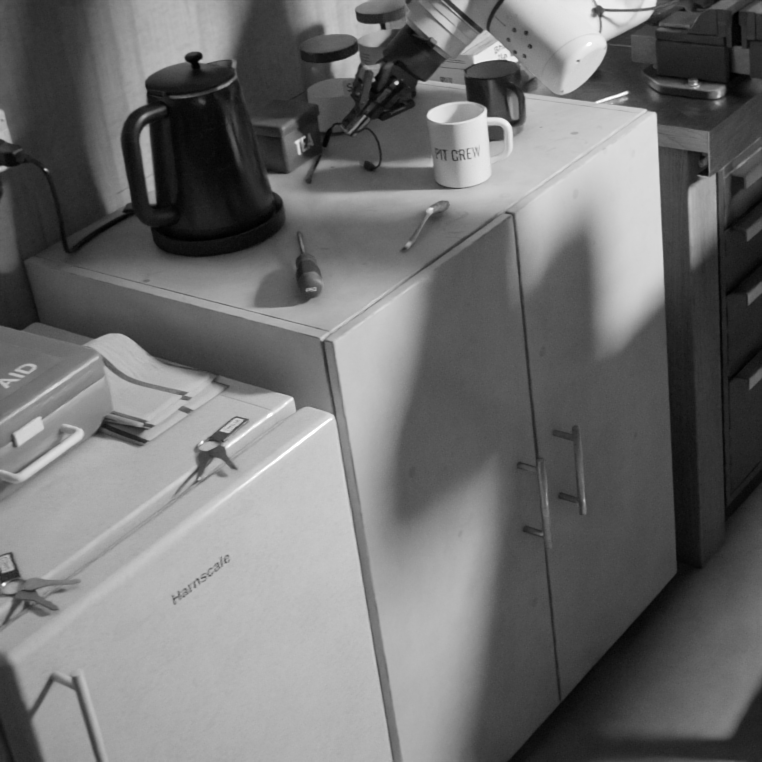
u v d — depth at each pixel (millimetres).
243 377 1968
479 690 2284
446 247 2013
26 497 1737
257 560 1763
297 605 1840
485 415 2134
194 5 2307
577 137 2275
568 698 2581
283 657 1841
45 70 2117
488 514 2196
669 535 2684
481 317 2073
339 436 1915
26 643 1520
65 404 1782
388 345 1923
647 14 2267
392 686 2097
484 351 2097
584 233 2237
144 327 2046
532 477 2271
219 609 1729
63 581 1584
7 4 2045
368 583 2013
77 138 2187
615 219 2299
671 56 2514
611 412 2420
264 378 1943
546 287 2187
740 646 2637
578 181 2193
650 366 2490
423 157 2283
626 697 2566
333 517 1859
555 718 2544
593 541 2466
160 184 2078
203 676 1732
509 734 2385
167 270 2059
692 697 2546
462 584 2182
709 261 2575
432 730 2204
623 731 2499
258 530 1753
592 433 2386
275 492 1762
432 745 2213
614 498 2491
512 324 2138
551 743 2496
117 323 2079
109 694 1619
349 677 1958
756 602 2730
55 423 1775
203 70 2041
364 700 1996
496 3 2156
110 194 2258
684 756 2435
